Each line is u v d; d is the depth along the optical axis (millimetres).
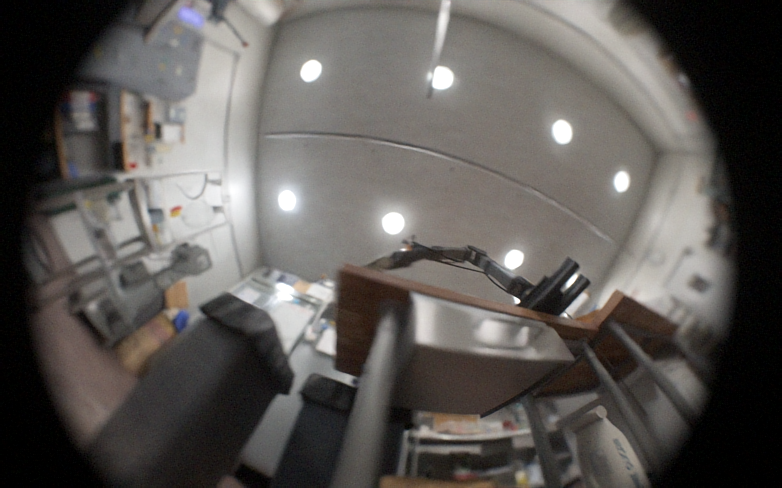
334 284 2549
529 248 2528
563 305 357
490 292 3099
